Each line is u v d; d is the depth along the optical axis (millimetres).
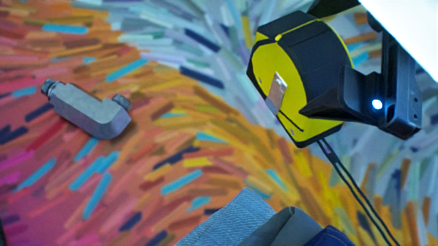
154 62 987
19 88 984
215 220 909
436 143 938
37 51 999
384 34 787
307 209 920
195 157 946
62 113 954
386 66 771
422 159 933
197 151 948
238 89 970
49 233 925
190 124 959
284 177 933
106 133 941
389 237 906
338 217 916
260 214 899
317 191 926
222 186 934
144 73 983
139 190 937
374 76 763
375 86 760
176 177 939
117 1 1015
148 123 962
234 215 898
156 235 919
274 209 922
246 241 880
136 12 1009
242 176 936
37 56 997
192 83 976
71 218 930
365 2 157
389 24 155
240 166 940
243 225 896
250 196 907
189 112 964
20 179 947
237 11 1003
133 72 984
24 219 932
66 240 922
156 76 981
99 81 982
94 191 939
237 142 949
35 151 958
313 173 933
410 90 770
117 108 941
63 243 921
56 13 1014
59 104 951
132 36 999
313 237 878
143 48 993
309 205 922
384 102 758
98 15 1010
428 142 939
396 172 929
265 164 939
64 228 926
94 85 981
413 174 927
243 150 946
